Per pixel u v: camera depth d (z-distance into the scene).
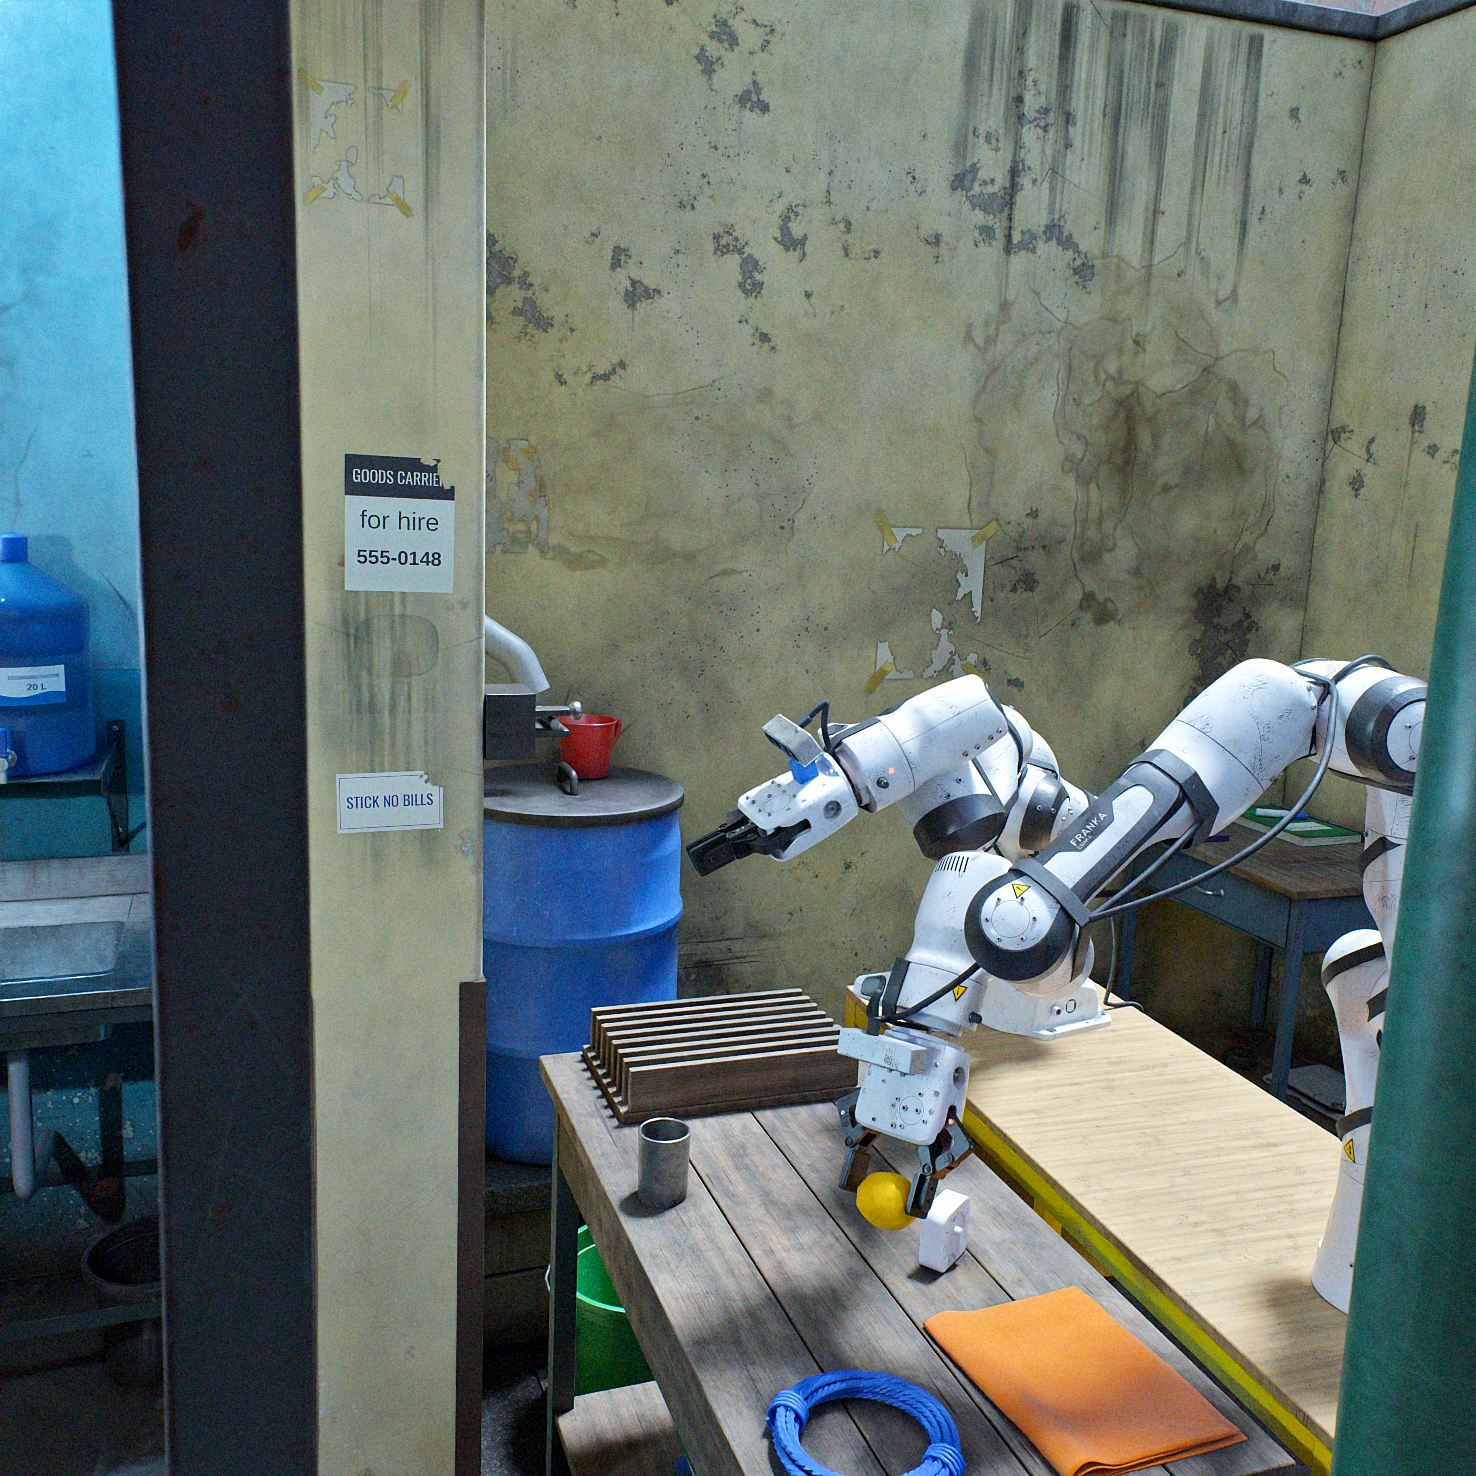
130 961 2.398
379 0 1.453
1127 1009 2.322
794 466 3.075
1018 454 3.257
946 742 1.420
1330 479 3.525
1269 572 3.563
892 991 1.395
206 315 0.213
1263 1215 1.682
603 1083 1.964
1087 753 3.479
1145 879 1.278
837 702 3.219
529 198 2.782
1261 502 3.514
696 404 2.974
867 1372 1.329
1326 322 3.477
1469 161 3.125
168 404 0.213
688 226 2.898
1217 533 3.487
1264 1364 1.397
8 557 2.426
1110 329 3.278
